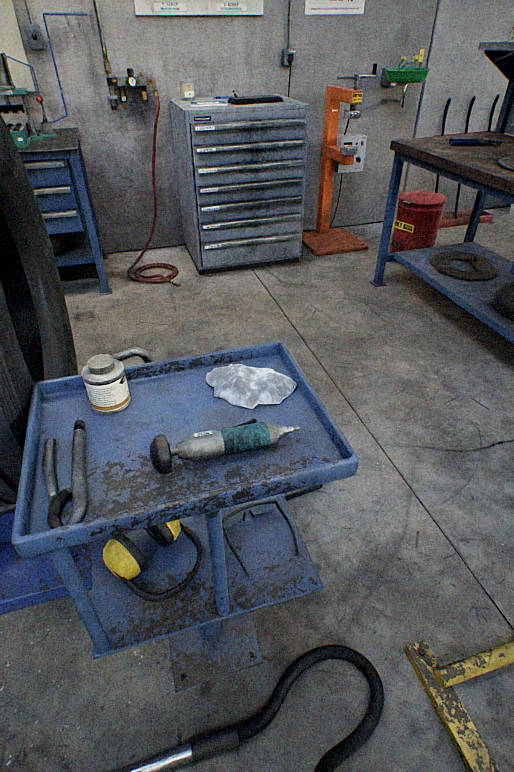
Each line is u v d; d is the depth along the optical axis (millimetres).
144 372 952
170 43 2933
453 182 4076
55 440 818
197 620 938
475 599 1390
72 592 753
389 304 2881
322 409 831
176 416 866
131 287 3107
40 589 1364
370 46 3267
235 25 2975
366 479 1760
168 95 3088
